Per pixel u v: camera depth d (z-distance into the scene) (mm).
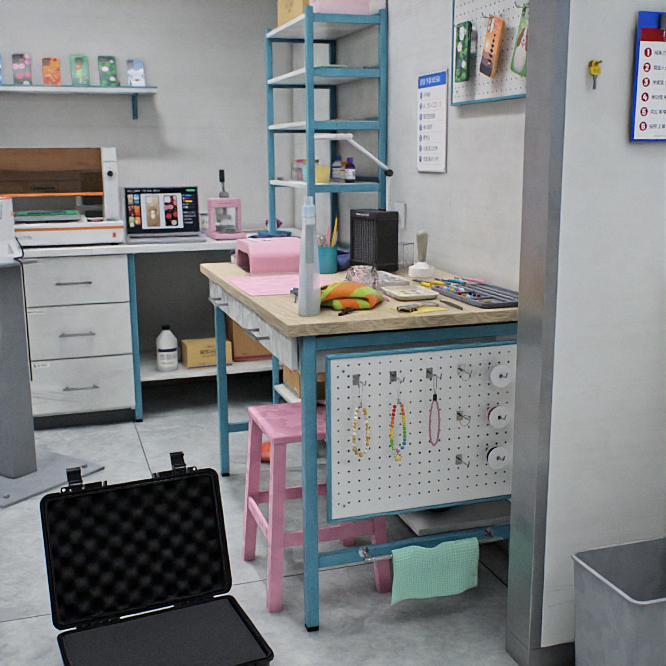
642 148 1740
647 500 1916
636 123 1710
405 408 2002
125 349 3637
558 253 1728
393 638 2054
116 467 3193
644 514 1921
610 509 1889
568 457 1828
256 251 2679
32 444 3099
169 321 4285
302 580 2337
